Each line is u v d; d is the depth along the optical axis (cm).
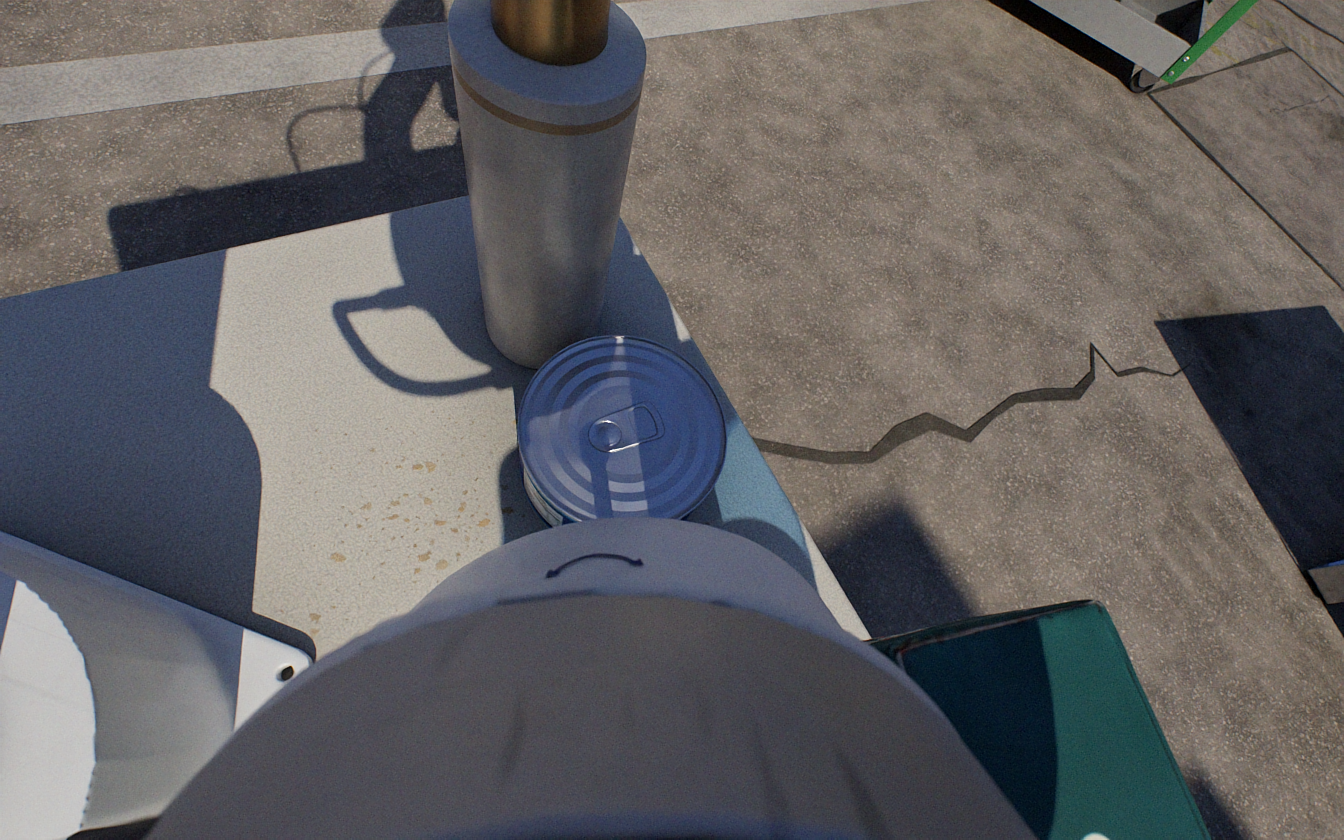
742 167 119.3
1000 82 155.7
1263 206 159.6
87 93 92.2
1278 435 122.3
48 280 79.1
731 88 129.1
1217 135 170.5
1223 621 99.4
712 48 133.5
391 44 111.4
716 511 27.3
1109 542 100.9
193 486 22.8
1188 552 103.9
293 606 21.9
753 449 29.1
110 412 23.2
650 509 22.7
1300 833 86.7
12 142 86.1
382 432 25.3
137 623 17.3
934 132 139.5
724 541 8.9
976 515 97.1
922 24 159.1
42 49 93.8
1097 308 126.1
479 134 17.1
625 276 31.7
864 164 128.5
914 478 97.3
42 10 96.8
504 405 27.1
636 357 25.4
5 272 78.2
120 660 15.2
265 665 20.5
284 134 97.5
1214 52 194.0
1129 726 8.5
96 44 96.5
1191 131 167.9
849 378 103.0
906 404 103.4
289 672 21.0
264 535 22.6
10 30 93.9
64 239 81.9
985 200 133.0
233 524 22.6
